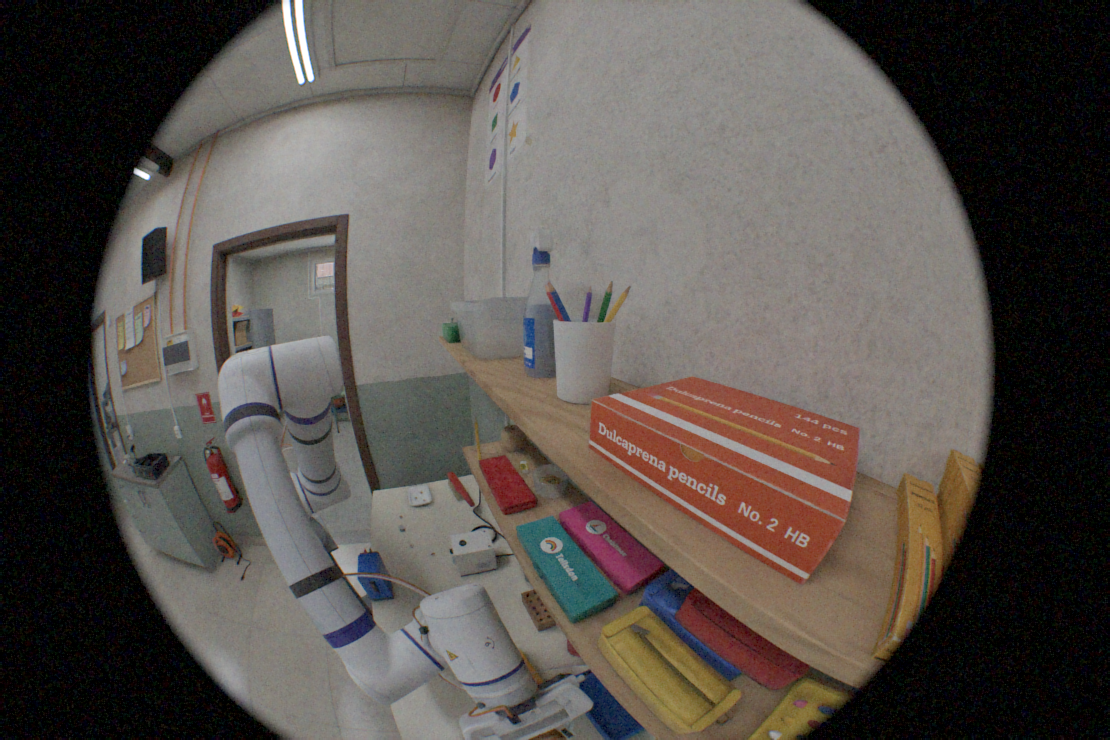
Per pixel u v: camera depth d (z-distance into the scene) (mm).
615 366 462
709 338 296
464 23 546
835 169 106
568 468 226
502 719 157
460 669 199
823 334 169
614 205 404
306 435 493
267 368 347
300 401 420
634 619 243
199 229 588
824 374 171
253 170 706
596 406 224
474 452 778
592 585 328
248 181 714
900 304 86
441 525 915
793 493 87
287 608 718
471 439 1714
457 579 680
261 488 252
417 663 223
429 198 1297
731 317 265
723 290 268
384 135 1061
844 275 137
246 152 616
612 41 269
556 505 560
